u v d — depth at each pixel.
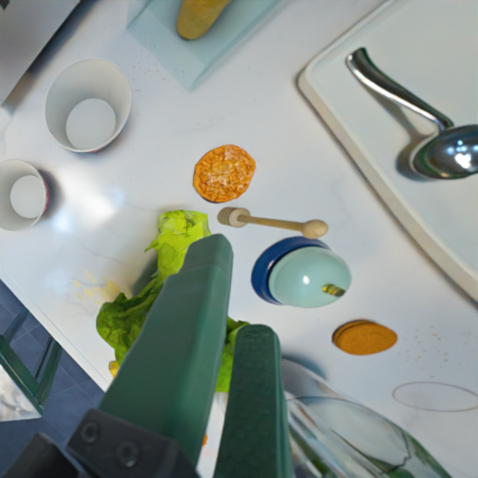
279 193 0.173
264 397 0.065
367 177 0.142
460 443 0.182
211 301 0.052
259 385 0.070
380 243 0.154
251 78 0.153
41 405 0.393
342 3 0.124
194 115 0.178
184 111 0.180
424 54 0.119
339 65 0.130
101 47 0.184
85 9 0.176
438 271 0.148
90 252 0.256
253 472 0.050
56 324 0.309
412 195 0.137
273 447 0.052
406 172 0.135
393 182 0.131
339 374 0.197
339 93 0.134
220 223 0.197
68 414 1.631
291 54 0.139
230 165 0.175
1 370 0.369
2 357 0.382
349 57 0.126
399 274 0.156
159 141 0.195
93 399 1.483
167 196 0.209
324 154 0.151
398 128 0.130
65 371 1.481
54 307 0.300
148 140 0.198
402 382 0.179
